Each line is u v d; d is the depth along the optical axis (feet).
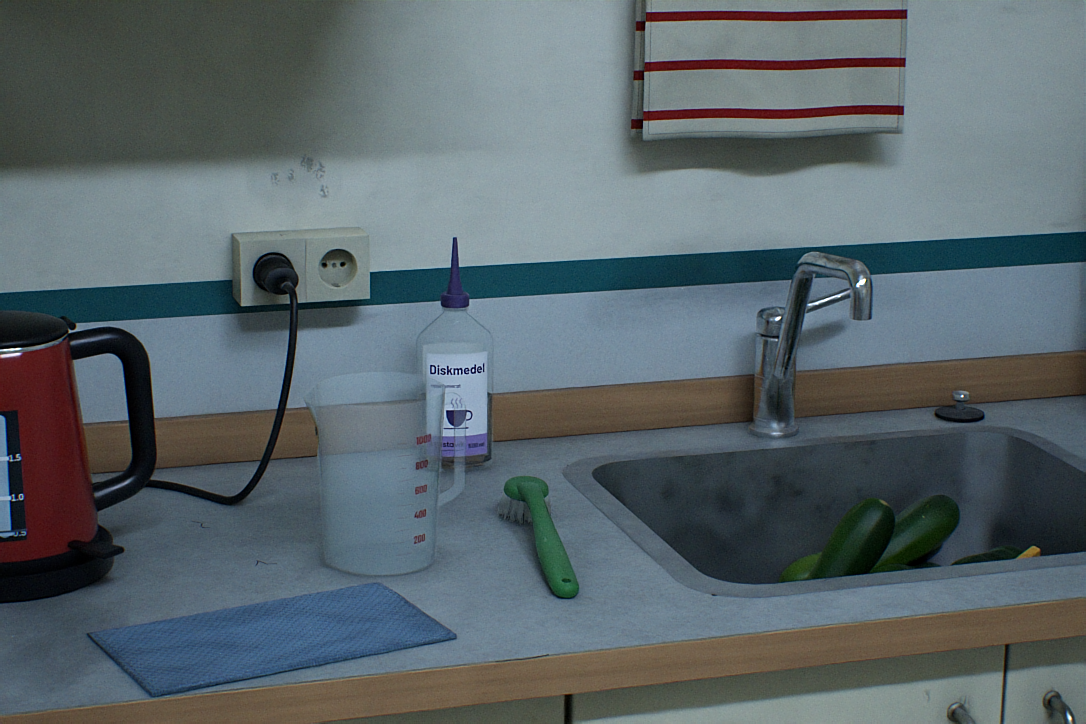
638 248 8.107
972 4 8.271
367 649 6.132
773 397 8.107
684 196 8.113
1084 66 8.466
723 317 8.266
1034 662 6.718
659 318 8.193
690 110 7.857
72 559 6.597
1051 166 8.523
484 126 7.833
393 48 7.675
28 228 7.454
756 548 8.029
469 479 7.631
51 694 5.855
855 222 8.337
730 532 7.990
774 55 7.859
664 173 8.070
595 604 6.516
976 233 8.495
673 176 8.083
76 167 7.454
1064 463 7.871
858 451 8.089
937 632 6.485
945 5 8.240
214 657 6.069
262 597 6.544
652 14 7.709
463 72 7.766
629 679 6.227
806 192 8.250
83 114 7.421
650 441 8.077
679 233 8.141
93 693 5.864
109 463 7.651
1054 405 8.581
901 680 6.596
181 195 7.578
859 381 8.420
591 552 6.942
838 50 7.970
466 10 7.719
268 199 7.669
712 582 6.680
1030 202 8.532
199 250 7.639
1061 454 7.951
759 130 7.920
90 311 7.577
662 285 8.166
